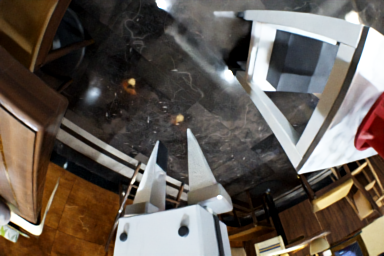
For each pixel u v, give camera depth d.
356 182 0.937
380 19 0.547
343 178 1.031
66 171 1.080
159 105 0.905
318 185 1.984
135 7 0.567
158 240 0.072
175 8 0.593
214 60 0.766
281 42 0.467
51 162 1.006
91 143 1.045
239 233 1.420
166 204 1.713
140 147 1.106
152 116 0.948
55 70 0.657
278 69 0.510
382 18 0.538
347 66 0.183
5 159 0.062
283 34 0.447
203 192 0.099
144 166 1.249
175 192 1.561
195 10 0.606
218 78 0.831
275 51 0.513
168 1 0.569
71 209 0.934
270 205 1.542
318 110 0.262
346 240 1.238
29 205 0.112
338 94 0.212
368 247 0.973
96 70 0.725
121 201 1.102
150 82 0.810
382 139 0.205
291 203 2.146
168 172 1.322
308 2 0.571
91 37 0.615
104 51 0.671
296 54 0.452
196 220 0.073
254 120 1.038
